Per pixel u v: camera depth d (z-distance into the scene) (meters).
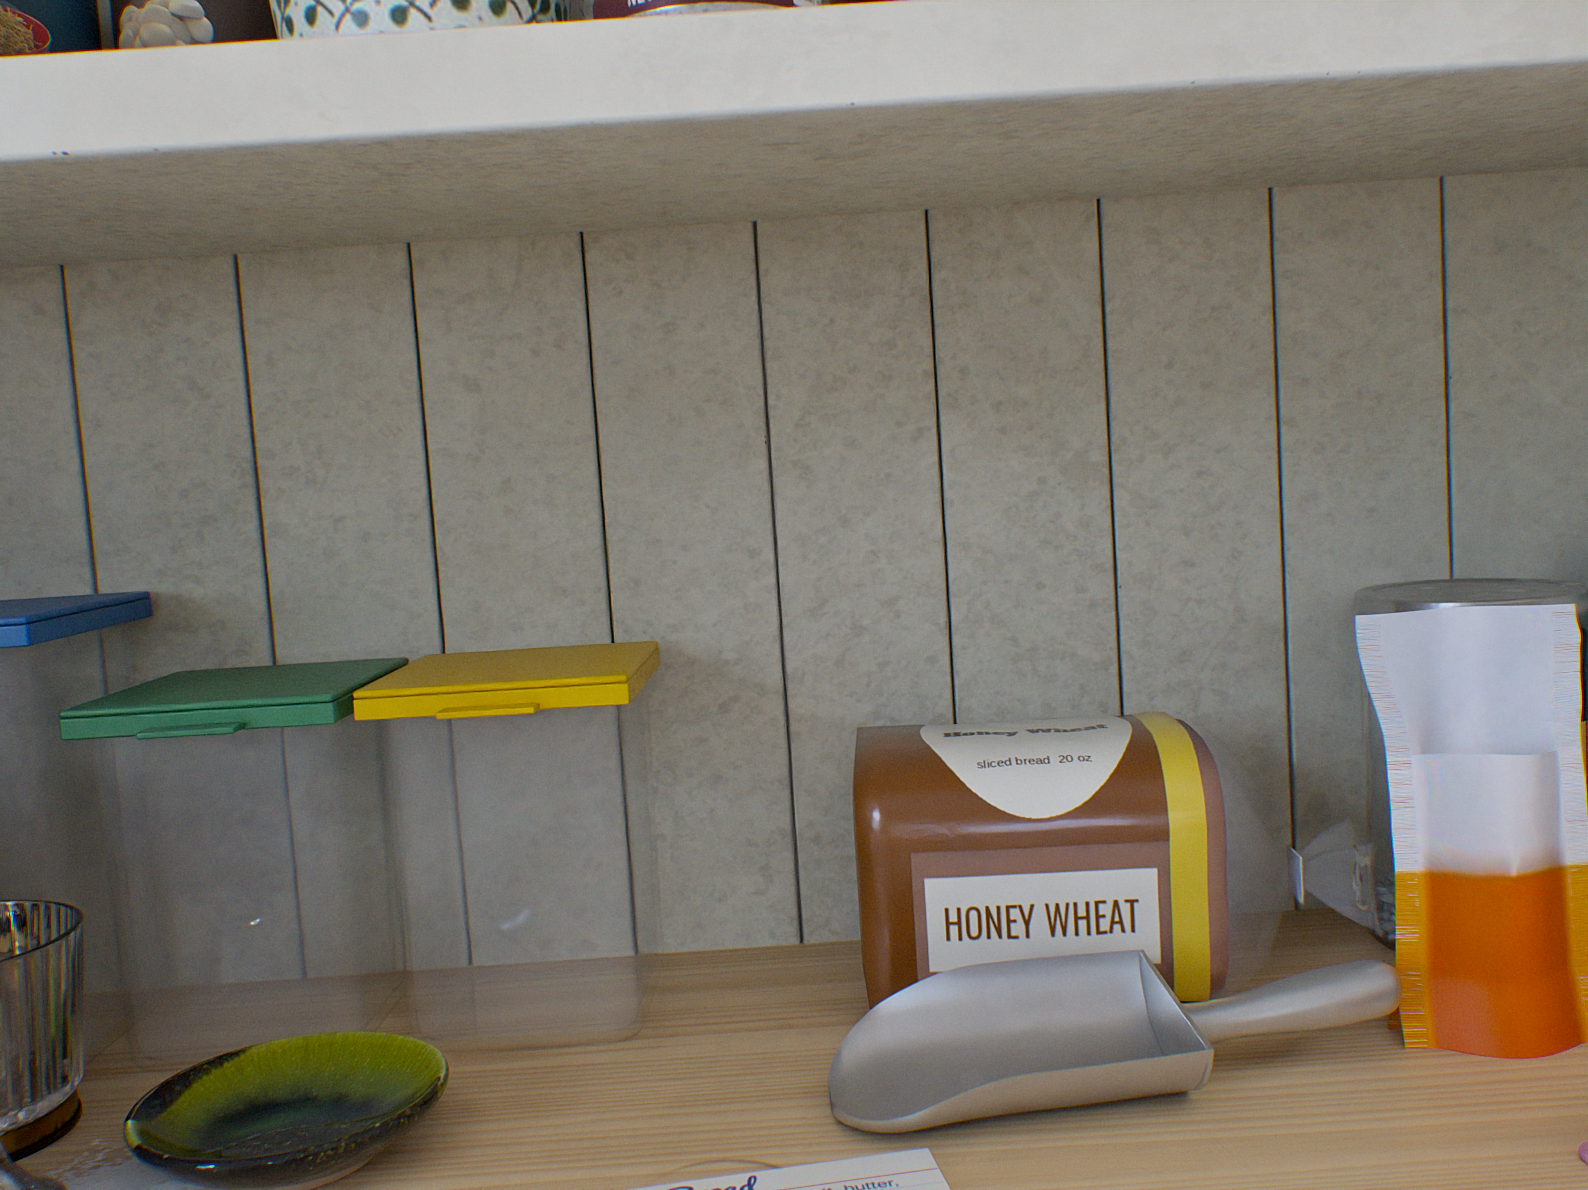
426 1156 0.541
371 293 0.718
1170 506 0.732
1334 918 0.735
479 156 0.533
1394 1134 0.509
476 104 0.444
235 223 0.634
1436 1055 0.570
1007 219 0.719
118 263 0.715
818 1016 0.651
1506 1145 0.497
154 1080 0.628
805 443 0.727
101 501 0.725
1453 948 0.576
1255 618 0.738
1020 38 0.445
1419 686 0.599
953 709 0.753
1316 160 0.652
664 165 0.570
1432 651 0.602
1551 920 0.572
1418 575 0.737
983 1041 0.577
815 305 0.722
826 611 0.735
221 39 0.551
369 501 0.727
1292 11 0.445
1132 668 0.739
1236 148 0.612
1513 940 0.566
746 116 0.450
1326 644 0.740
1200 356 0.726
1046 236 0.720
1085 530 0.733
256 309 0.718
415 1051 0.578
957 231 0.719
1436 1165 0.487
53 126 0.443
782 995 0.679
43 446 0.722
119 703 0.621
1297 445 0.731
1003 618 0.736
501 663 0.671
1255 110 0.541
